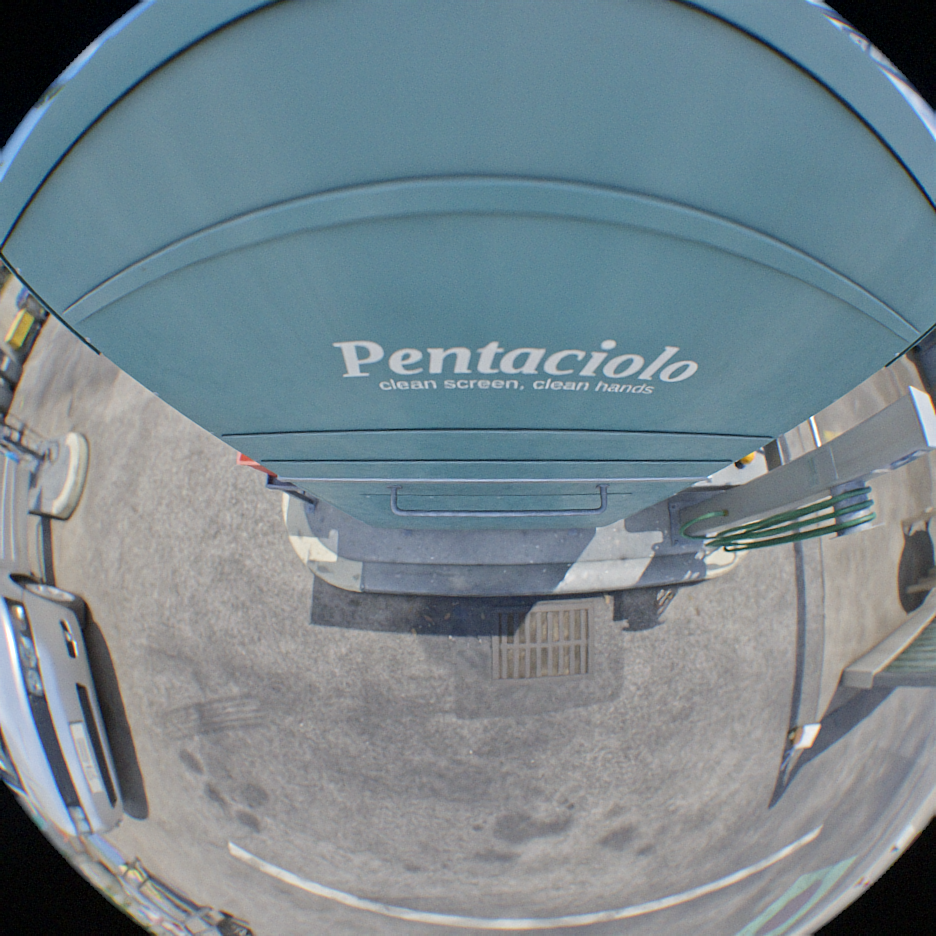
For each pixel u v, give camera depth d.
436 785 1.159
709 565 1.347
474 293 0.225
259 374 0.303
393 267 0.199
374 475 0.641
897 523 1.498
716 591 1.445
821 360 0.245
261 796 1.044
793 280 0.167
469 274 0.208
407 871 0.937
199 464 1.641
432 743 1.236
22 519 1.016
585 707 1.291
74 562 1.370
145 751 0.993
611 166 0.127
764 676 1.271
